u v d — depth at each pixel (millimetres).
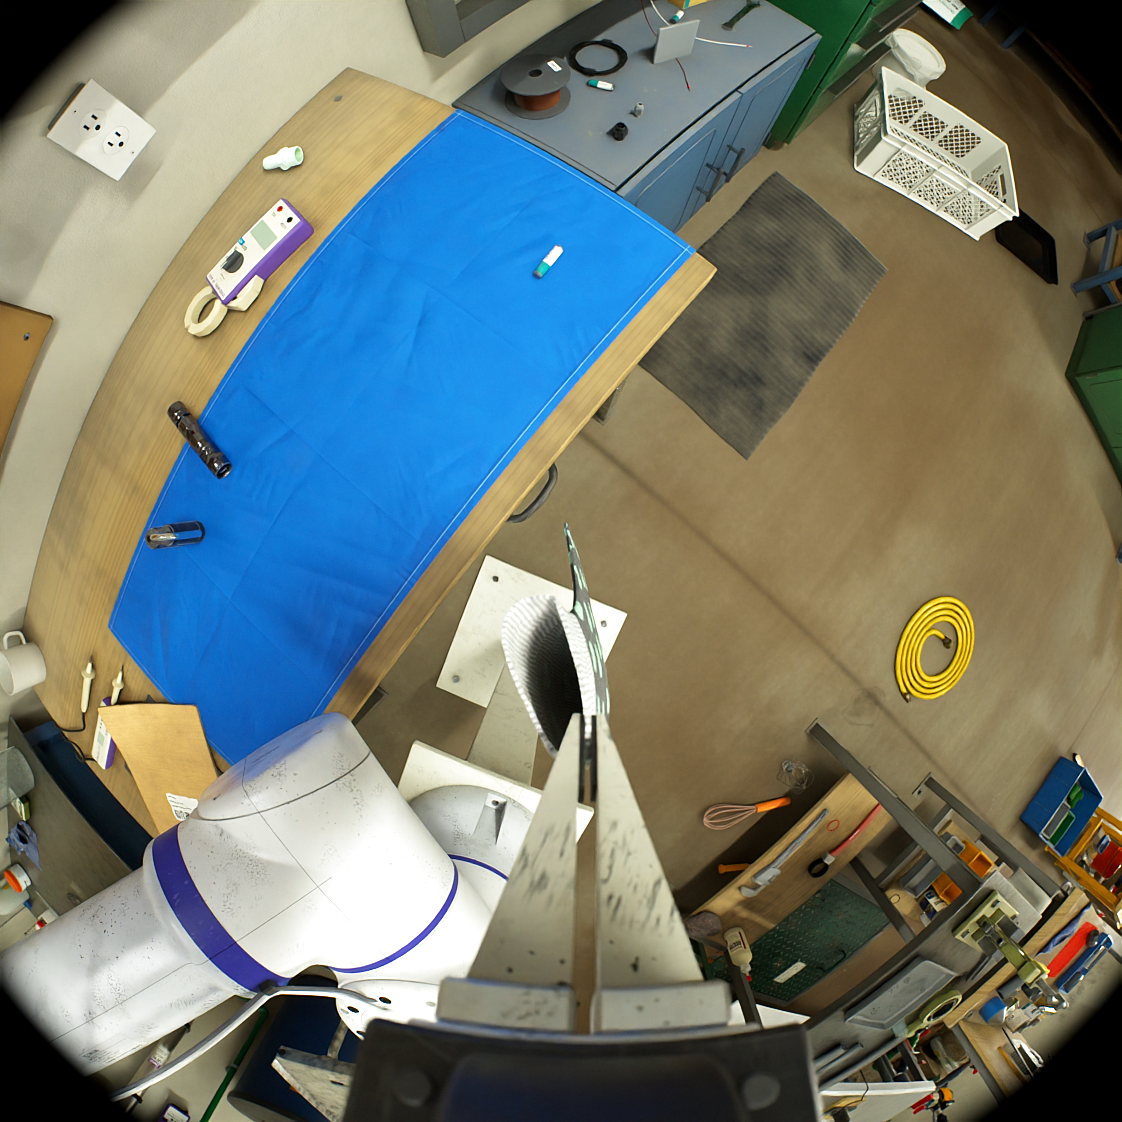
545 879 103
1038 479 1286
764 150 1198
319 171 451
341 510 496
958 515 1314
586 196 452
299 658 516
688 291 463
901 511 1320
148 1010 162
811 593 1356
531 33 602
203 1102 792
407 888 302
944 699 1385
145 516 504
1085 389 1135
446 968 288
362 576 503
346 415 485
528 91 585
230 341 478
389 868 300
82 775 663
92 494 503
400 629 509
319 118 440
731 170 915
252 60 315
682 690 1396
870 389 1283
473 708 1418
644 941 86
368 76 431
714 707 1400
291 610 510
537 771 1436
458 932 314
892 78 920
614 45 613
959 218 1184
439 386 480
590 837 1460
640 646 1384
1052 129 1044
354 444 488
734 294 1262
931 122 1127
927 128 1134
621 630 1380
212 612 514
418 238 461
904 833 1449
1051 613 1339
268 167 433
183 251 463
